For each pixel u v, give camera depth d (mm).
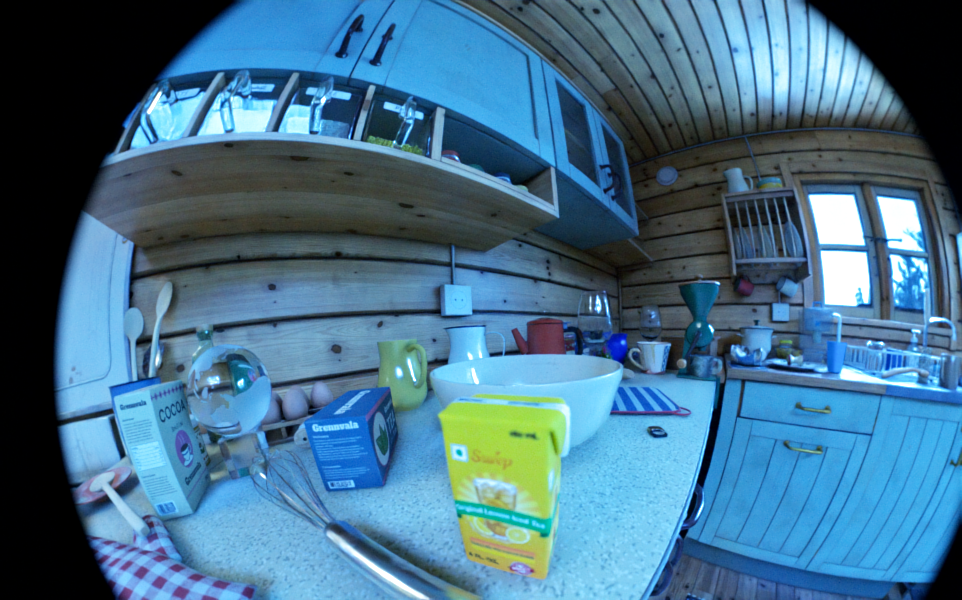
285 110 109
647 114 672
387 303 501
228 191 135
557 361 378
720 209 825
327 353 417
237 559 62
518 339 584
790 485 418
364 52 122
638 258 1125
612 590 89
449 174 288
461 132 310
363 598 78
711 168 780
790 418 433
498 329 745
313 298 383
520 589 96
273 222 263
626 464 215
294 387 300
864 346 398
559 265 936
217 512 88
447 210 402
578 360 354
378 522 141
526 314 849
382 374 390
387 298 500
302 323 373
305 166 178
